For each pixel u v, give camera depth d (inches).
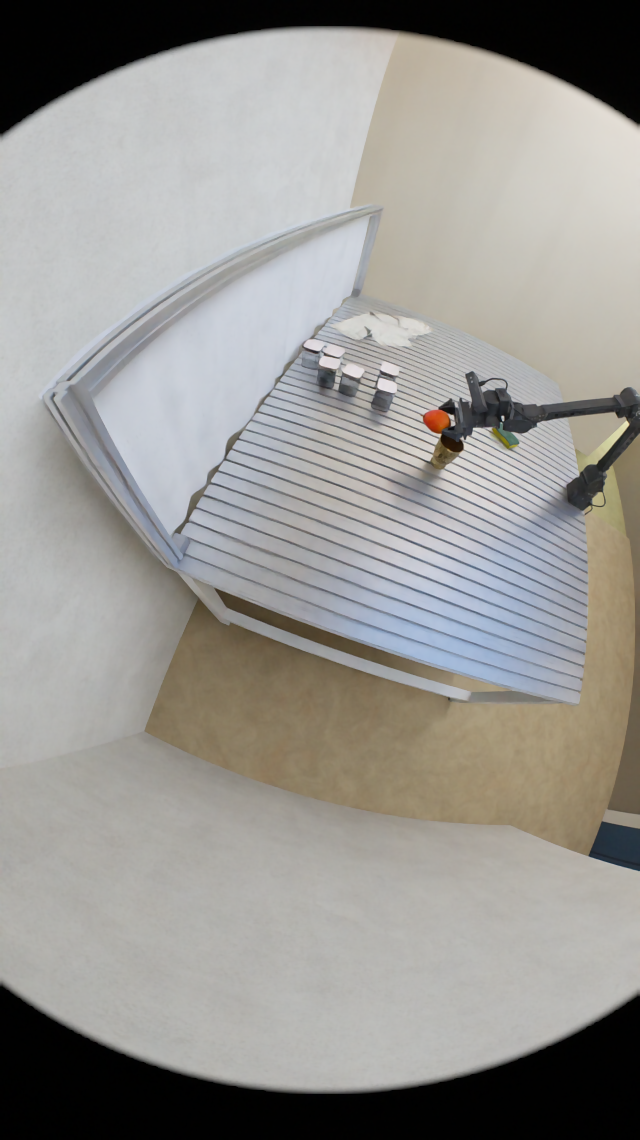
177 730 52.94
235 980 6.76
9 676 17.27
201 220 16.67
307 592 31.78
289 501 35.06
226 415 33.71
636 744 57.04
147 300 13.70
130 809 23.48
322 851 30.36
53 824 13.85
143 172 8.11
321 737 56.68
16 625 17.77
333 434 39.40
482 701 50.07
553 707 64.19
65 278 10.27
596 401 25.98
